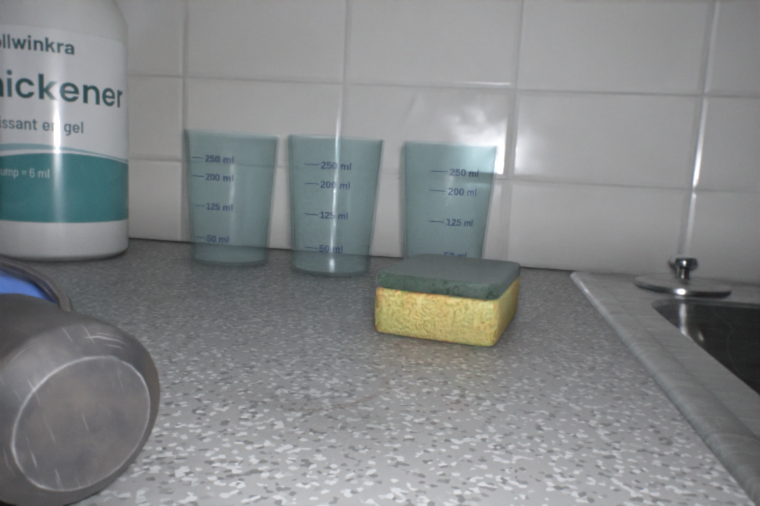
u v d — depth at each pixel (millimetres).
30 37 484
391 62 609
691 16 568
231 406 237
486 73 598
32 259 509
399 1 602
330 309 399
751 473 199
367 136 621
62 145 501
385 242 630
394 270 355
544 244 609
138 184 660
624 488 192
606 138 590
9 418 144
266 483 183
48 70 490
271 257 593
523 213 608
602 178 594
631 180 591
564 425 237
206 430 216
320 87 622
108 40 517
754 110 570
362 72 614
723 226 584
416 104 611
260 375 272
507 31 591
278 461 196
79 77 501
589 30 581
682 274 525
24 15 482
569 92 590
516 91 596
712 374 301
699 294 497
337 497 177
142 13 638
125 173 552
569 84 589
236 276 491
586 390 276
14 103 490
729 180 579
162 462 192
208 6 628
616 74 582
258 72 629
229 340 321
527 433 228
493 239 615
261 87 630
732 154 576
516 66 594
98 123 516
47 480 152
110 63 520
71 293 406
